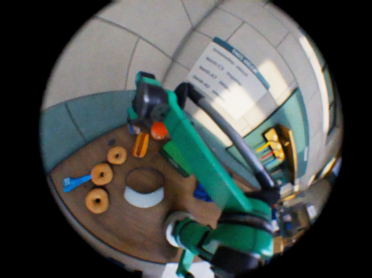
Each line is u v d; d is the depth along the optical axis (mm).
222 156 562
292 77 140
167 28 124
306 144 214
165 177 306
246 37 146
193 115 456
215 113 80
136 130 332
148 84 62
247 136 392
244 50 191
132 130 191
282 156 330
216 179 53
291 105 201
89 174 105
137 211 144
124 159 227
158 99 70
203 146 64
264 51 151
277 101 247
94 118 149
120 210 111
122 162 218
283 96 218
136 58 157
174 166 360
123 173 204
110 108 201
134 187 198
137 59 163
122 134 297
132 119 155
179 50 271
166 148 352
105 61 81
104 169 148
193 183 368
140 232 92
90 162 128
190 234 95
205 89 353
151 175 274
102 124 197
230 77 285
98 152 171
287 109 223
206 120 447
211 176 56
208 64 281
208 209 287
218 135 476
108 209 87
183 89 97
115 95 190
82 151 117
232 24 123
